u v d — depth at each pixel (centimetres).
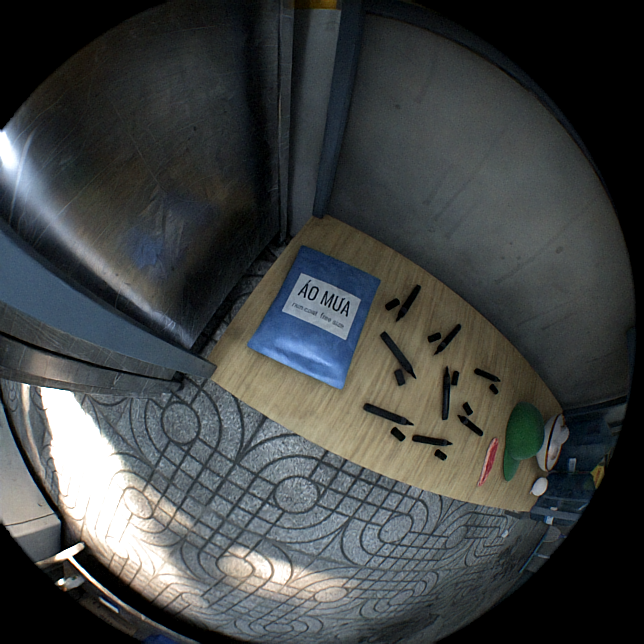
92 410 54.7
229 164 29.3
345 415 40.3
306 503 50.6
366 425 39.7
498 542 32.6
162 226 25.8
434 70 10.4
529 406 34.4
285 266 49.3
